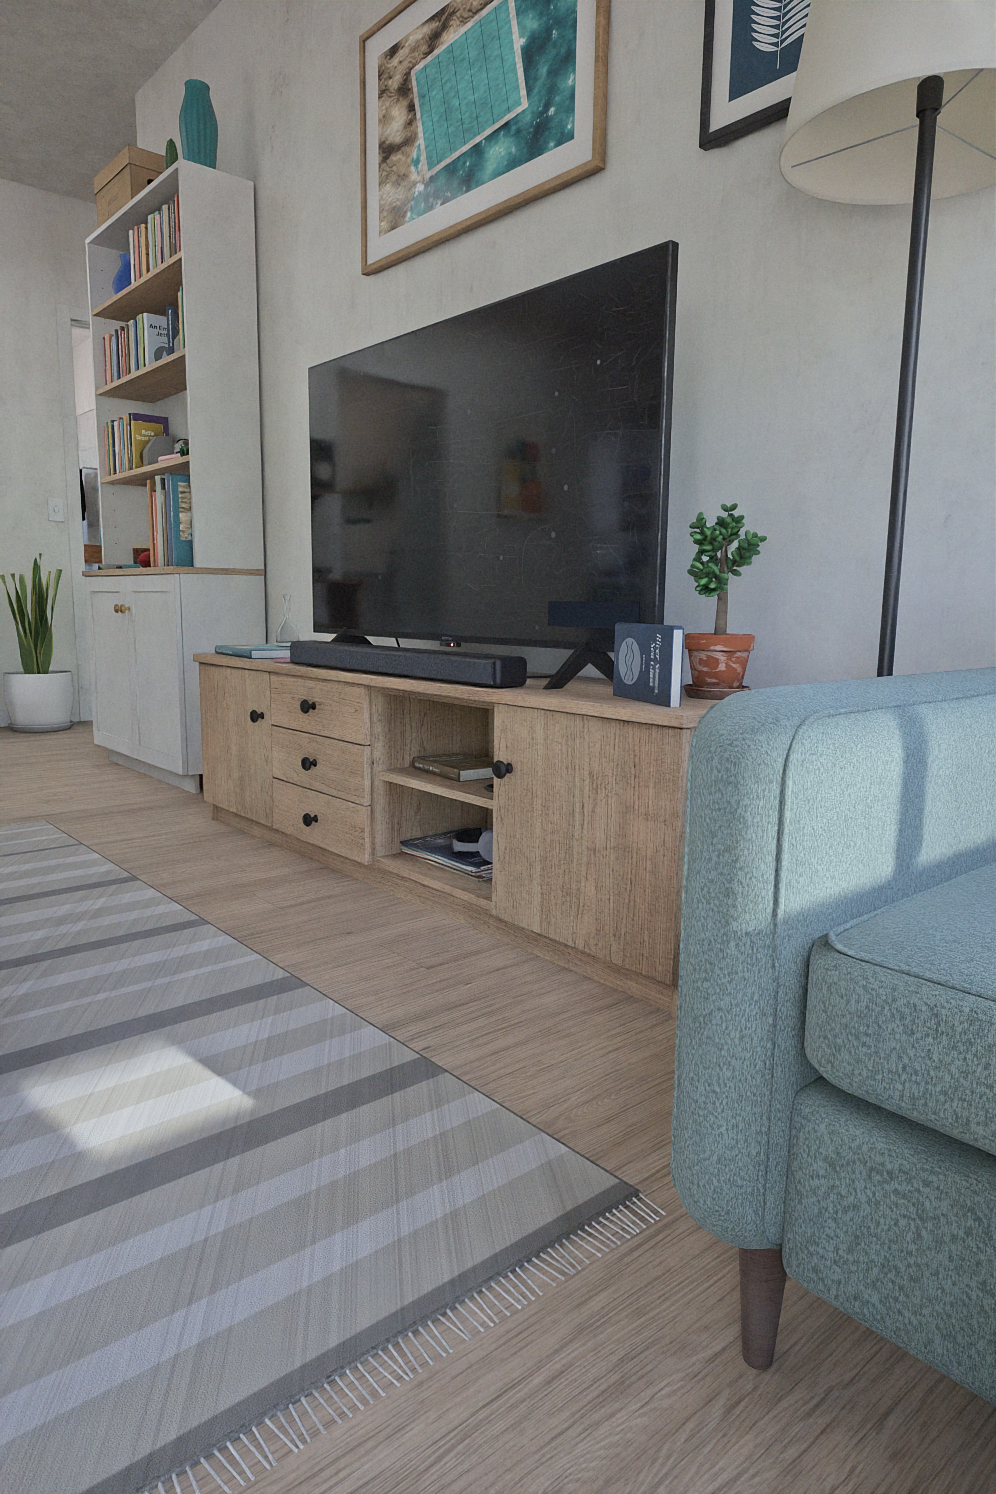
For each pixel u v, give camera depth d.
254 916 1.985
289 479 3.097
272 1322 0.865
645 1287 0.924
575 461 1.809
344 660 2.145
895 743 0.758
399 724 2.158
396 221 2.490
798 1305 0.902
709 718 0.734
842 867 0.725
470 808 2.332
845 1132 0.689
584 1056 1.391
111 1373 0.807
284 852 2.486
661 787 1.471
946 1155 0.641
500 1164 1.112
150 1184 1.066
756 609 1.801
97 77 3.608
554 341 1.820
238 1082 1.293
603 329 1.724
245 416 3.138
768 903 0.703
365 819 2.143
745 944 0.713
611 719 1.538
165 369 3.223
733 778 0.703
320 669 2.211
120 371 3.528
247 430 3.149
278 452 3.135
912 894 0.809
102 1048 1.385
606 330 1.719
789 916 0.704
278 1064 1.344
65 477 4.842
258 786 2.536
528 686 1.834
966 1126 0.588
